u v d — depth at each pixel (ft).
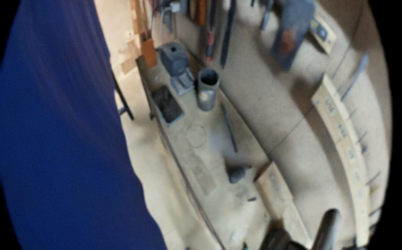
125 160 1.525
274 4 0.652
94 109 0.997
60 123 0.383
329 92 0.413
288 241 0.708
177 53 1.731
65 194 0.305
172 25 2.240
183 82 1.749
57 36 0.397
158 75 1.867
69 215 0.271
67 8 0.495
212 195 1.206
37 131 0.203
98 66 1.507
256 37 0.959
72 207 0.316
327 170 0.633
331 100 0.409
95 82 1.173
